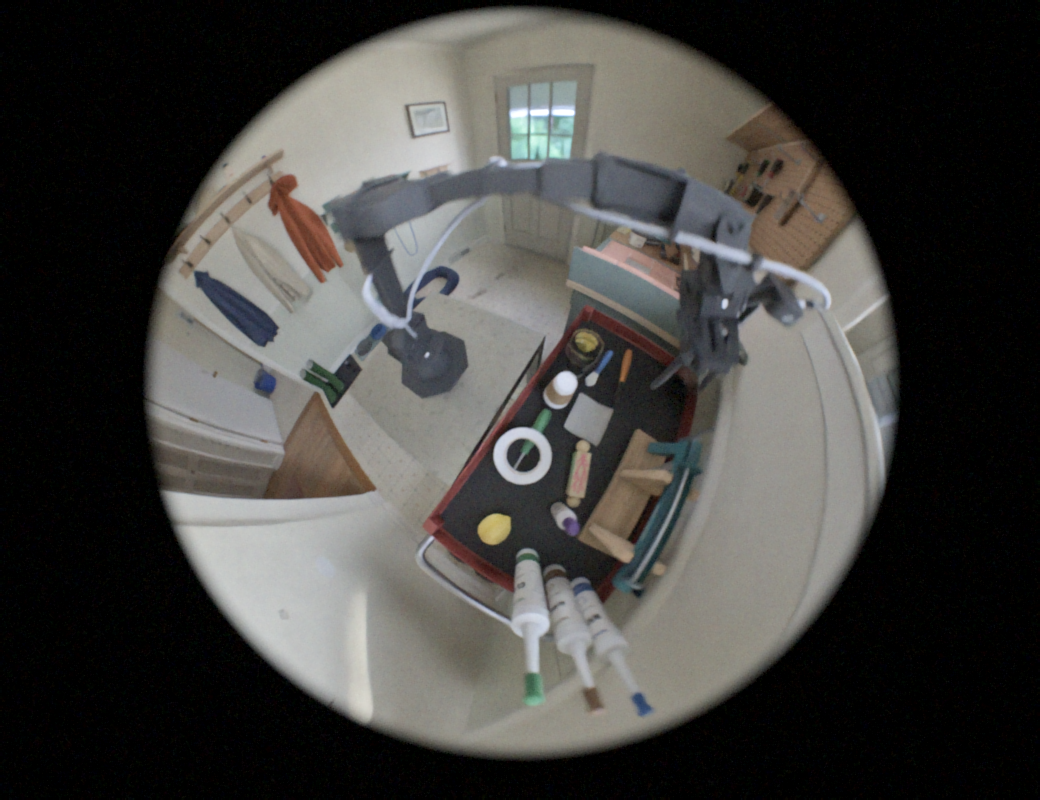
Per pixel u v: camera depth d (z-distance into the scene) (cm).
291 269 64.2
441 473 39.1
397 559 63.3
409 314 27.4
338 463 111.0
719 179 45.7
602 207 9.7
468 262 205.5
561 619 14.6
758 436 20.4
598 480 38.6
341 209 8.6
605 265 45.1
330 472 107.1
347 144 38.5
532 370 71.6
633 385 48.0
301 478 100.7
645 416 44.3
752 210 27.0
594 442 41.9
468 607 57.9
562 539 33.4
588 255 45.7
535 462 40.8
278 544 20.8
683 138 38.2
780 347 19.8
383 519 84.2
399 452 118.0
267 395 133.9
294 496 91.5
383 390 47.5
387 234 120.3
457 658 25.7
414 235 143.4
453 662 23.2
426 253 169.4
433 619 40.6
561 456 41.2
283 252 54.5
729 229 6.0
